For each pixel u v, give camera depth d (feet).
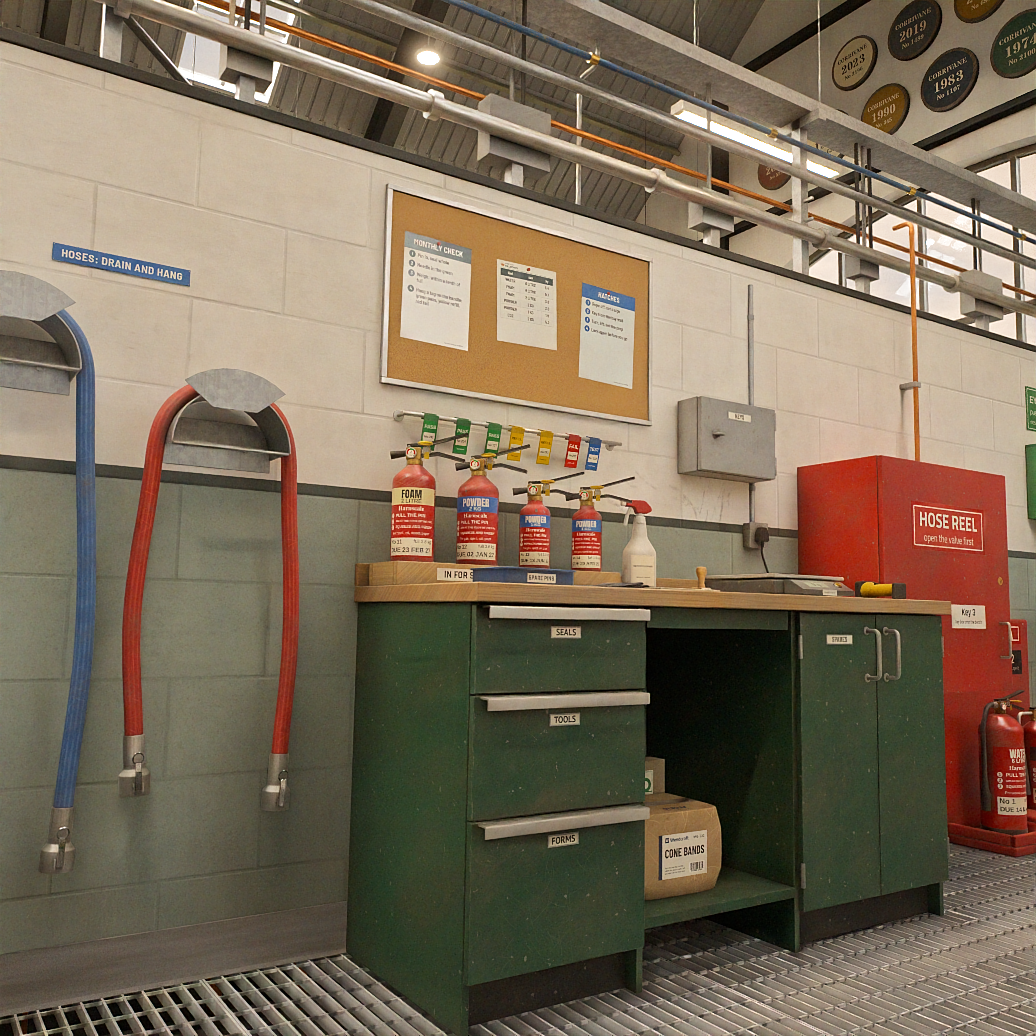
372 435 8.294
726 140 11.081
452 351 8.753
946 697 12.307
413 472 7.869
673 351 10.307
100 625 6.989
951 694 12.370
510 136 9.357
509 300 9.139
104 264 7.187
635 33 10.379
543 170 9.711
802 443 11.325
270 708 7.623
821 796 8.166
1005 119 34.544
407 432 8.482
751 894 7.775
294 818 7.660
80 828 6.814
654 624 7.397
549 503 9.261
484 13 9.379
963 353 13.295
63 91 7.137
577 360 9.534
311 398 8.015
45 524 6.843
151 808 7.082
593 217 9.813
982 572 11.129
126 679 6.762
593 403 9.603
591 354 9.634
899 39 38.359
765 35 44.863
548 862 6.615
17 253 6.881
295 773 7.693
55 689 6.796
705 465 9.931
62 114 7.120
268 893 7.501
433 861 6.681
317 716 7.829
